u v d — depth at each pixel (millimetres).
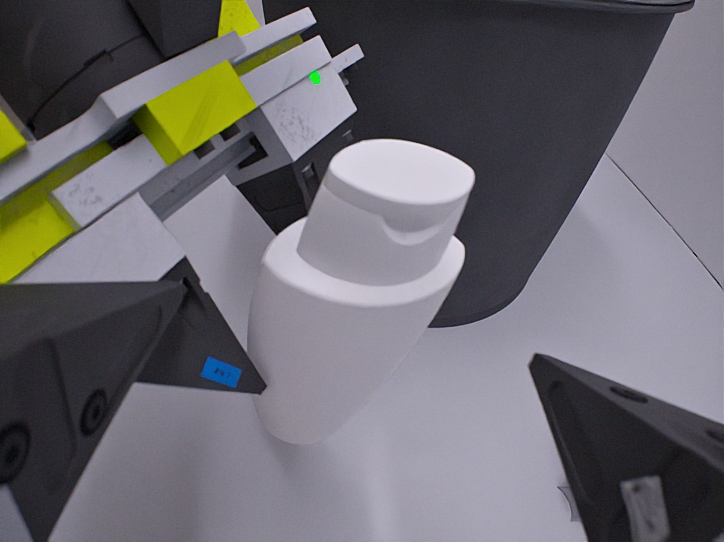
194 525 256
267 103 126
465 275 306
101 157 98
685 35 415
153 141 97
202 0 91
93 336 60
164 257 101
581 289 402
